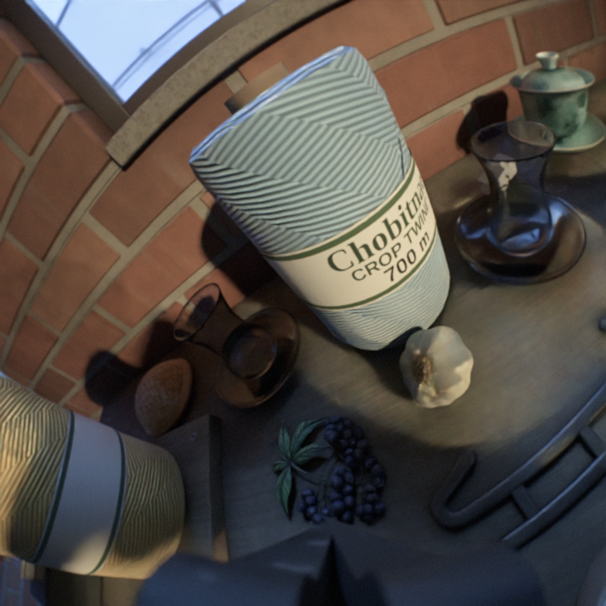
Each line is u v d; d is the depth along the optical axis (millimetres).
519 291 160
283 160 94
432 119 262
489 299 172
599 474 71
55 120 177
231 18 188
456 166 278
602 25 144
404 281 143
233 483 197
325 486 160
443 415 147
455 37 195
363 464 156
